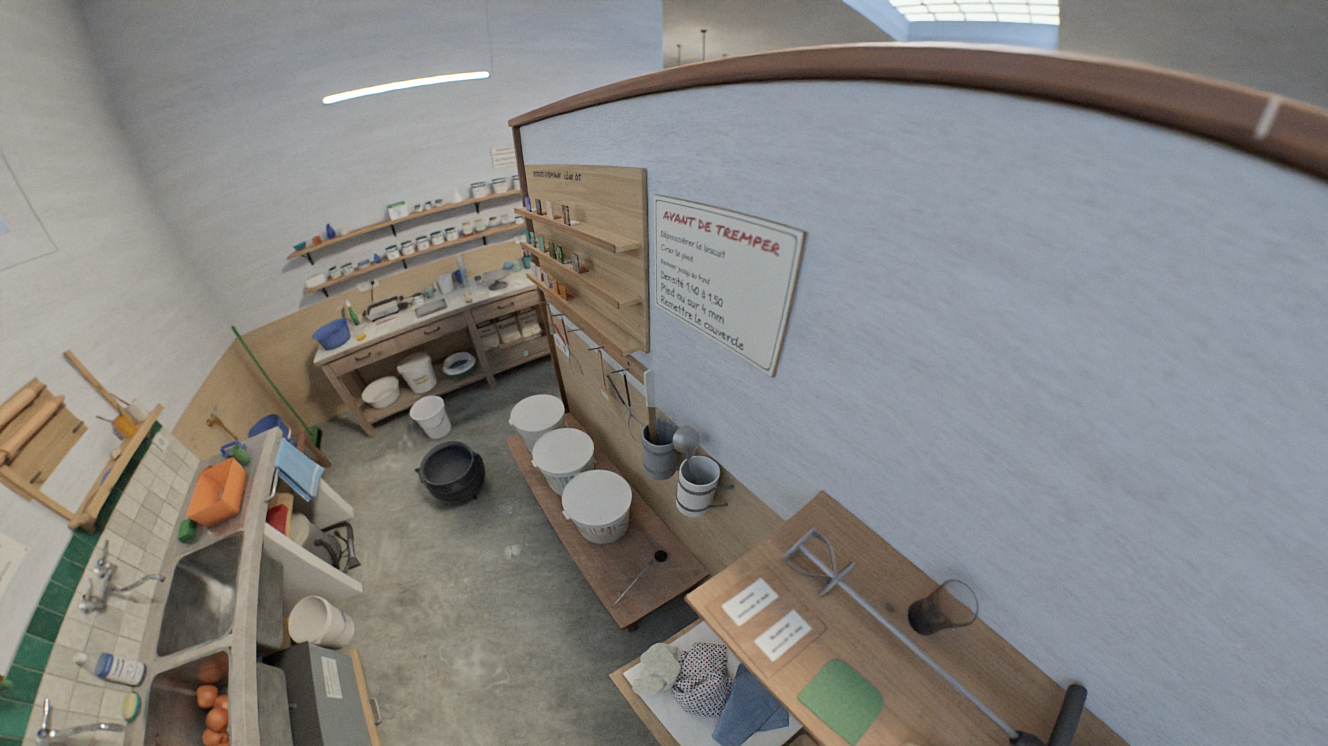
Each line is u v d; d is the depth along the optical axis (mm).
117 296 783
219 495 994
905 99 268
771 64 343
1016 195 226
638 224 801
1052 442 268
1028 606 309
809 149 404
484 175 2425
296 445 1887
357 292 2334
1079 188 172
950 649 361
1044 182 197
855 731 298
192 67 805
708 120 514
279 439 1348
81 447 506
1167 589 143
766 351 644
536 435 1770
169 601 596
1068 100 145
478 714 1076
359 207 2007
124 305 825
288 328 2096
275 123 1330
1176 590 134
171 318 1167
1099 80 105
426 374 2626
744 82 427
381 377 2829
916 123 274
